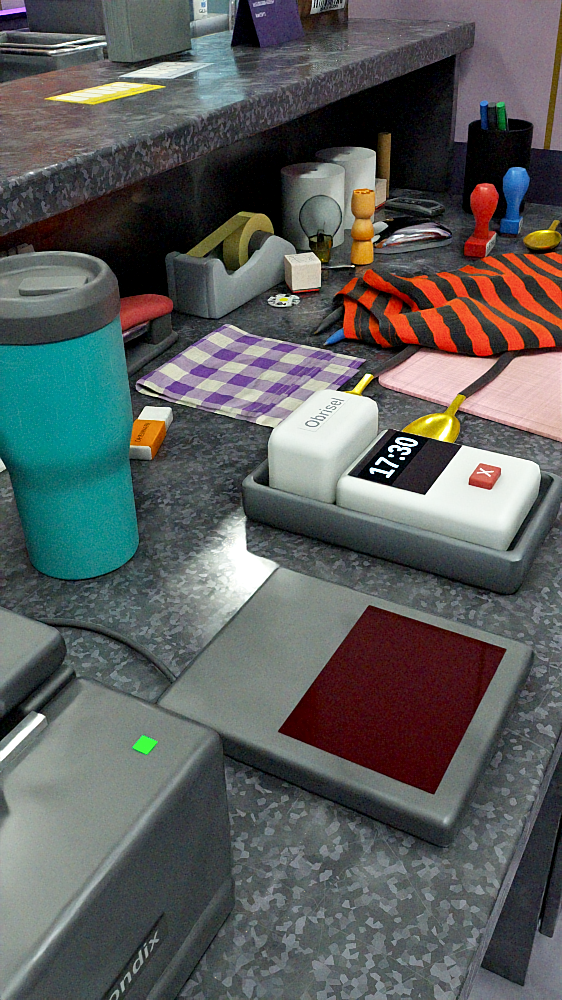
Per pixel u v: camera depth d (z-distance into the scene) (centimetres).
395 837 38.8
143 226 88.1
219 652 46.0
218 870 33.4
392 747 40.5
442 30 106.5
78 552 52.9
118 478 52.2
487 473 54.0
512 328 77.3
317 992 33.4
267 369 76.6
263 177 105.3
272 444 56.2
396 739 40.9
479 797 40.4
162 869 29.3
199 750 30.3
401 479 54.6
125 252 86.7
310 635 46.9
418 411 70.7
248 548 56.4
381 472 55.2
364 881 37.1
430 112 117.7
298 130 109.7
